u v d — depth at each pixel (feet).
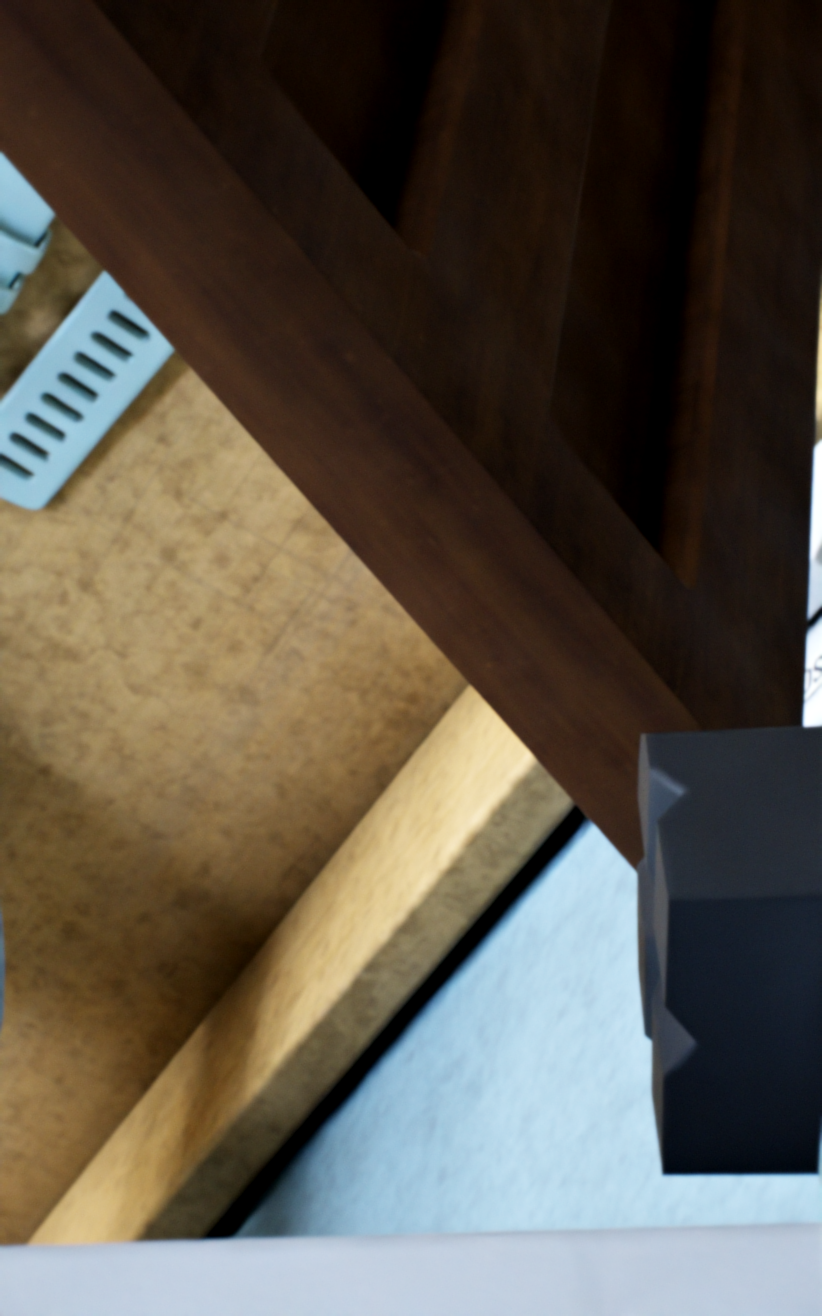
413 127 1.181
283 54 1.146
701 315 1.322
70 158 1.009
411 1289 0.369
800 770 0.509
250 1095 2.630
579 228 1.320
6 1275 0.375
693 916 0.482
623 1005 2.137
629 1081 2.060
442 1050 2.459
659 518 1.221
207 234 1.021
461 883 2.433
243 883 2.788
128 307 2.375
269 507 2.508
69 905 2.834
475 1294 0.368
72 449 2.479
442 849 2.433
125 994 2.901
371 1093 2.579
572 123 1.274
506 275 1.153
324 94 1.162
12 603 2.609
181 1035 2.928
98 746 2.702
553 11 1.309
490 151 1.189
